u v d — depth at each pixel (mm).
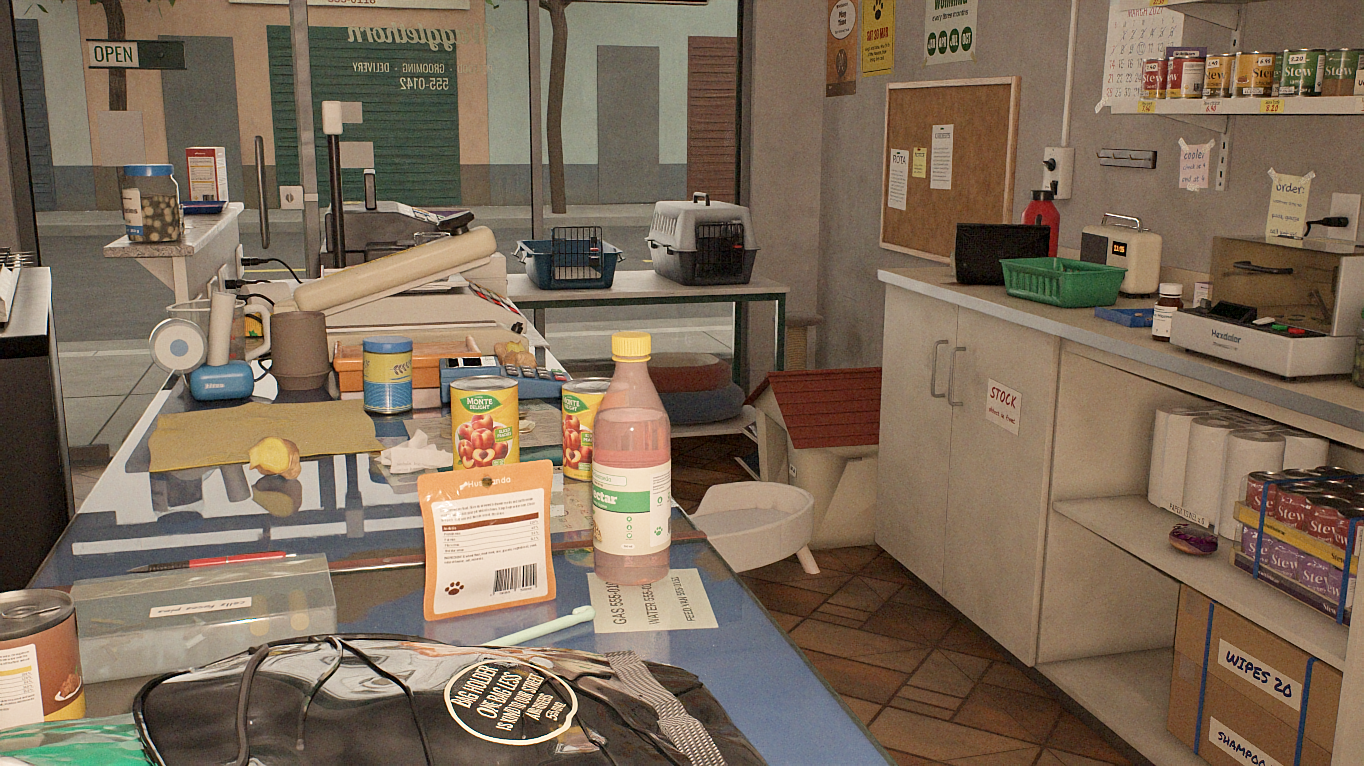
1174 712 2424
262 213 4531
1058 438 2633
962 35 3854
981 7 3737
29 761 575
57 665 766
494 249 1975
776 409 3830
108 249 1905
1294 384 1943
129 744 612
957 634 3130
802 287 5175
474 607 979
